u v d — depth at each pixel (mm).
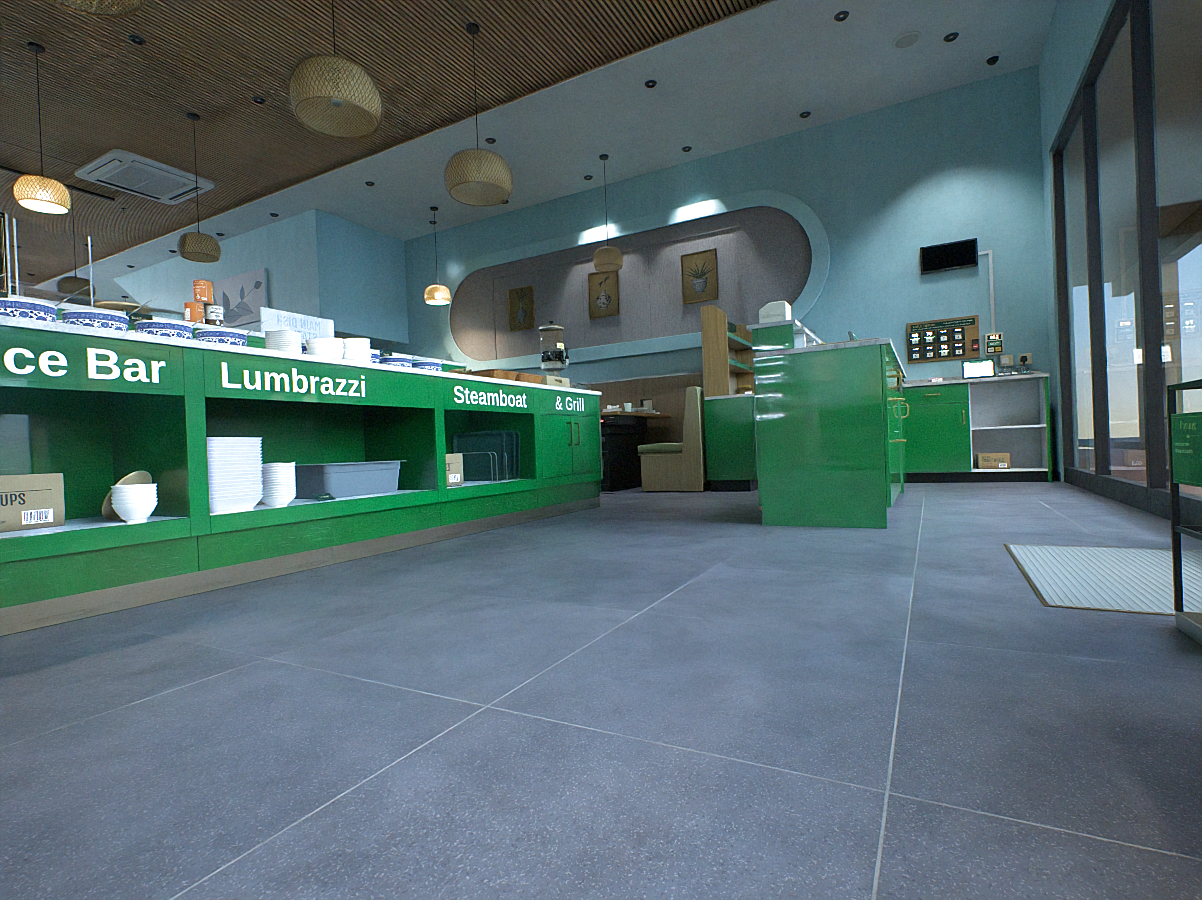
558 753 833
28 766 858
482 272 7835
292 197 6959
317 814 713
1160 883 552
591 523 3363
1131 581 1619
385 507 2607
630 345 6787
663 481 5343
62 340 1654
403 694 1061
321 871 614
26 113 5231
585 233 7029
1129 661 1075
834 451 2831
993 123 5168
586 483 4166
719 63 4824
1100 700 926
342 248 7604
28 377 1589
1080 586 1590
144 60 4614
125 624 1611
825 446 2849
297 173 6529
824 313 5860
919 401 5187
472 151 4216
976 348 5237
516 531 3157
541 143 5966
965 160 5272
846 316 5765
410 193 6981
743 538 2622
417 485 2964
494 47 4627
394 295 8322
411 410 2971
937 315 5403
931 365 5435
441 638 1375
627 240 6829
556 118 5527
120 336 1763
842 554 2171
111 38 4362
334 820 700
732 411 5096
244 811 725
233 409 2554
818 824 656
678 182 6541
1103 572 1732
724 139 6036
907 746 813
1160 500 2739
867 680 1039
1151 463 2862
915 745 815
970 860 592
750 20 4346
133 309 2414
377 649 1315
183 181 6459
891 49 4737
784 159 6004
